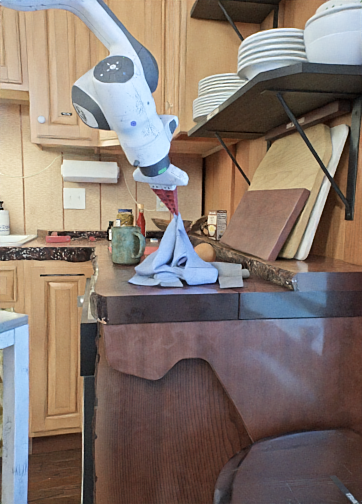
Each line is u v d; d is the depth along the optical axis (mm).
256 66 1025
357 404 948
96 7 766
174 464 922
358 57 892
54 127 2015
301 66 861
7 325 707
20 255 1767
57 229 2347
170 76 1708
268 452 800
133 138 763
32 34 1964
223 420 934
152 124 760
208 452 935
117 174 2328
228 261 1340
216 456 940
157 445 911
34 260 1786
